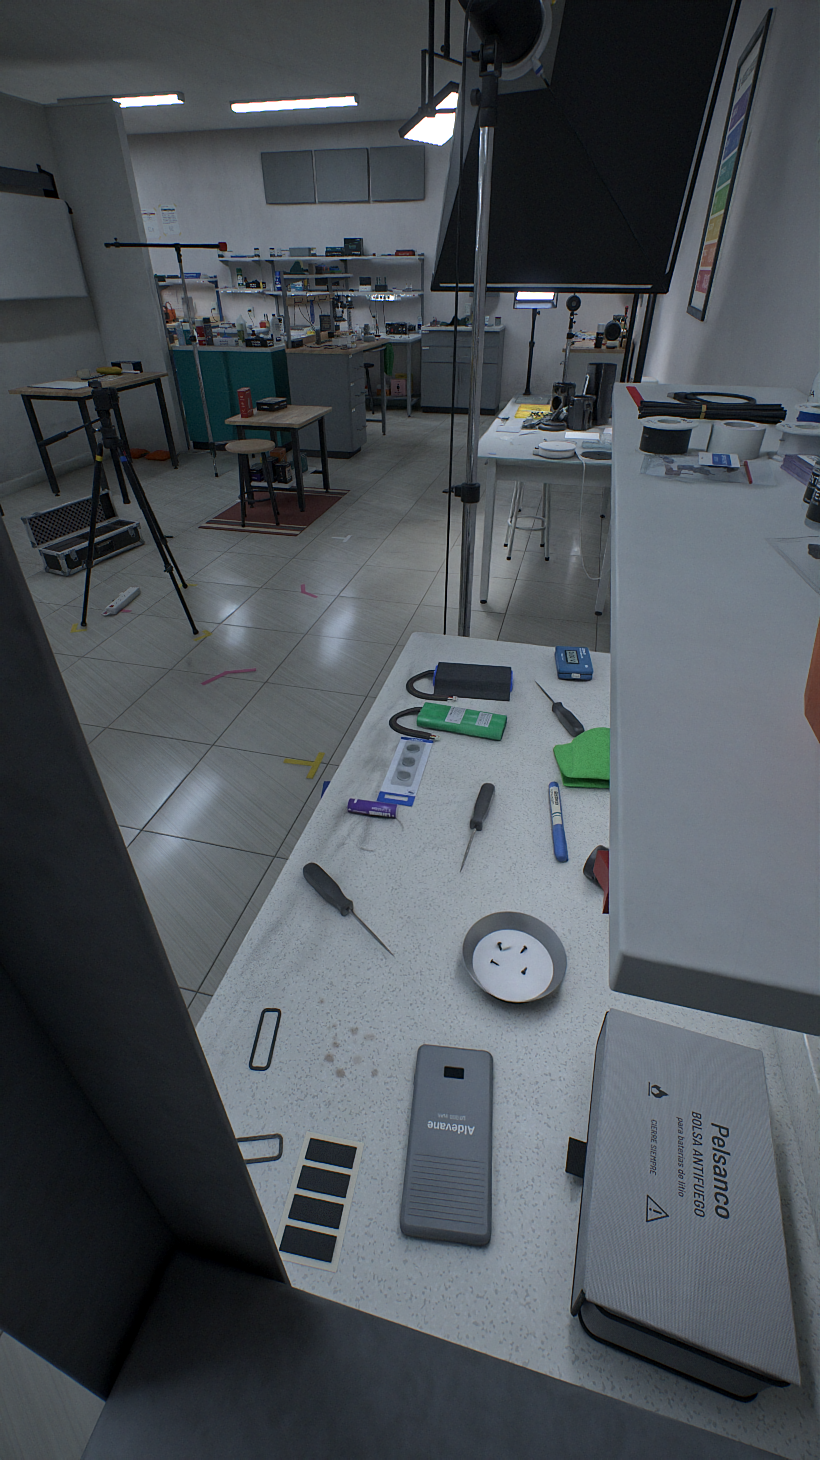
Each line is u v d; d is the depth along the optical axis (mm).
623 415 735
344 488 5127
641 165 1332
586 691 1087
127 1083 123
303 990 639
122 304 5515
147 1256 168
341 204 7152
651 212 1375
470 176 1413
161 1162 146
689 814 199
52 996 109
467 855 770
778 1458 144
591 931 694
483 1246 471
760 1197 432
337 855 786
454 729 981
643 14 1229
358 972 655
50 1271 130
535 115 1260
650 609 318
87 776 72
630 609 318
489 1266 462
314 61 4754
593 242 1428
